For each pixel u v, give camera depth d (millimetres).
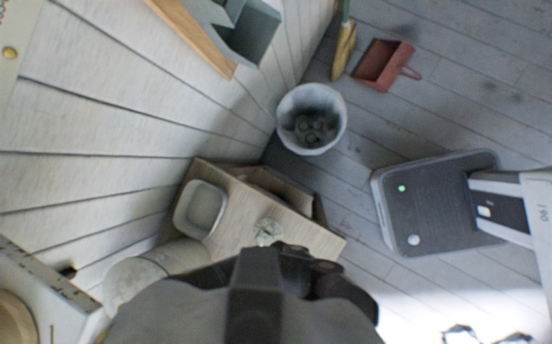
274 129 1477
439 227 1117
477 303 1352
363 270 1452
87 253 468
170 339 64
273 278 62
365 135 1390
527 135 1246
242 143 1023
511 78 1239
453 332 1387
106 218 468
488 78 1258
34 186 308
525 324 1317
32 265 251
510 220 874
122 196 478
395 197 1142
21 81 242
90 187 392
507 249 1304
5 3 204
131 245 610
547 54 1204
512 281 1311
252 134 1093
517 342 1331
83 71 292
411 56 1316
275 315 57
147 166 503
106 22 287
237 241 667
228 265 122
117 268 500
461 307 1369
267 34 472
